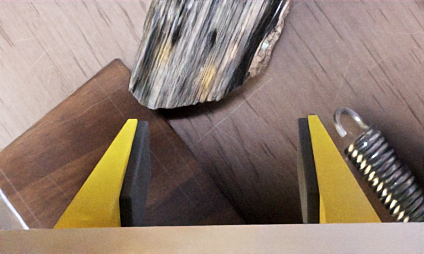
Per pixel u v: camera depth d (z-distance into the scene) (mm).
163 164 342
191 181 344
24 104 402
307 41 315
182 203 338
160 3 282
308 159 177
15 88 401
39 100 396
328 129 322
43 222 313
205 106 348
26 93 399
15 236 119
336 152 177
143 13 350
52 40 380
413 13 291
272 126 334
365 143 302
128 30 356
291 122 329
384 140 304
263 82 330
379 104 308
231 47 281
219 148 351
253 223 353
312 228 119
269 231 119
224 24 278
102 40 365
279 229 119
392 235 117
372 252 114
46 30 380
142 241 117
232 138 346
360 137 302
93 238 118
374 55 303
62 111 333
